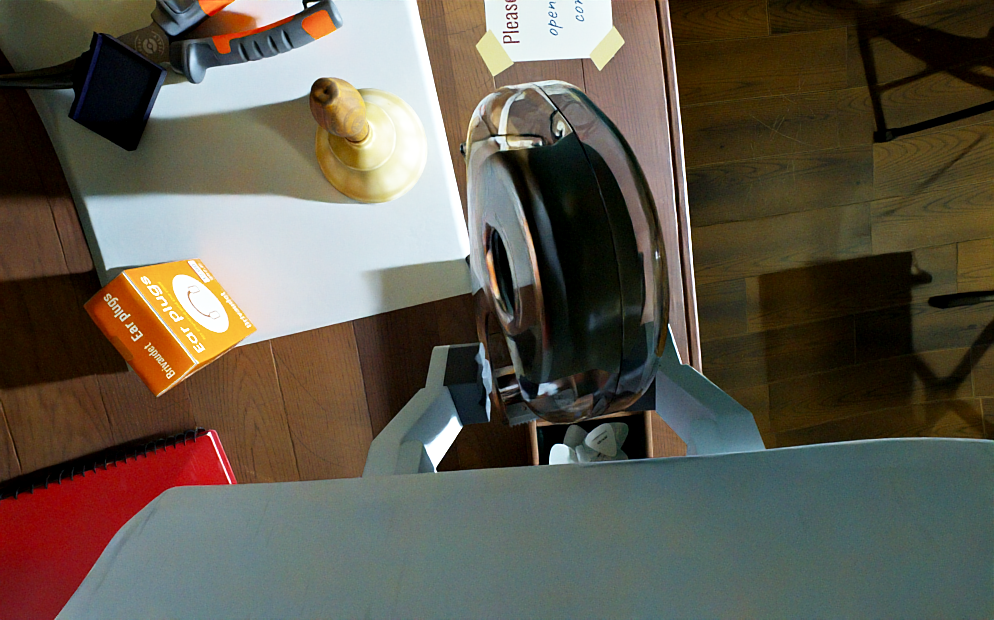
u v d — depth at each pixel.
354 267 0.397
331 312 0.400
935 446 0.091
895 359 1.519
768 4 1.337
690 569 0.083
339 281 0.397
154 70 0.344
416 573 0.093
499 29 0.382
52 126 0.363
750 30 1.342
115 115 0.354
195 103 0.370
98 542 0.396
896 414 1.546
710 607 0.079
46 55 0.357
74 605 0.103
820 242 1.443
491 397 0.422
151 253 0.381
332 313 0.400
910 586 0.077
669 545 0.087
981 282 1.507
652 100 0.401
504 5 0.380
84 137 0.366
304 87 0.375
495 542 0.094
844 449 0.093
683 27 1.325
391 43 0.377
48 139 0.364
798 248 1.439
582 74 0.393
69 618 0.101
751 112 1.373
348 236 0.393
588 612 0.082
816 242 1.442
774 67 1.362
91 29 0.357
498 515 0.098
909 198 1.451
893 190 1.443
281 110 0.376
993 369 1.549
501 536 0.094
